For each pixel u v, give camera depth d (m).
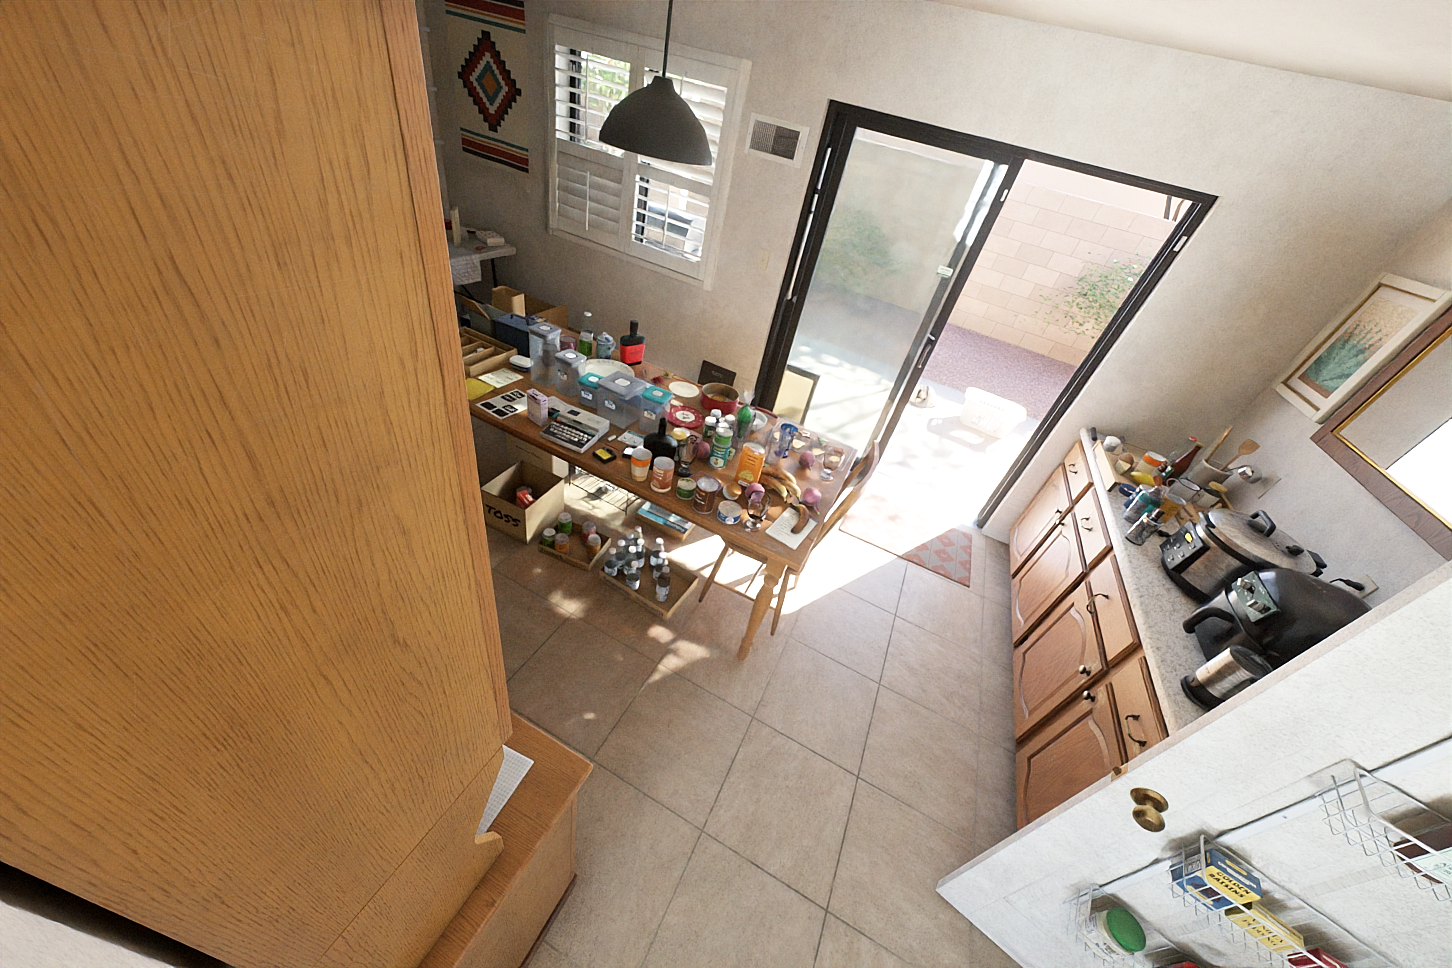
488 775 0.708
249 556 0.288
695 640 2.273
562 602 2.287
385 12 0.239
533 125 3.279
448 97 3.437
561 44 2.924
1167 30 1.808
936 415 4.710
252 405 0.258
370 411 0.318
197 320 0.225
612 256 3.513
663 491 1.864
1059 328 6.823
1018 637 2.427
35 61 0.162
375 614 0.393
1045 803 1.692
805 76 2.541
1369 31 1.401
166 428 0.230
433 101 3.479
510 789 0.966
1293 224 2.093
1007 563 3.175
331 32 0.225
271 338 0.253
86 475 0.213
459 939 0.798
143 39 0.180
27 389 0.189
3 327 0.178
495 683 0.614
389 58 0.249
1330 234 2.064
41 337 0.187
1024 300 6.833
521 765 1.003
